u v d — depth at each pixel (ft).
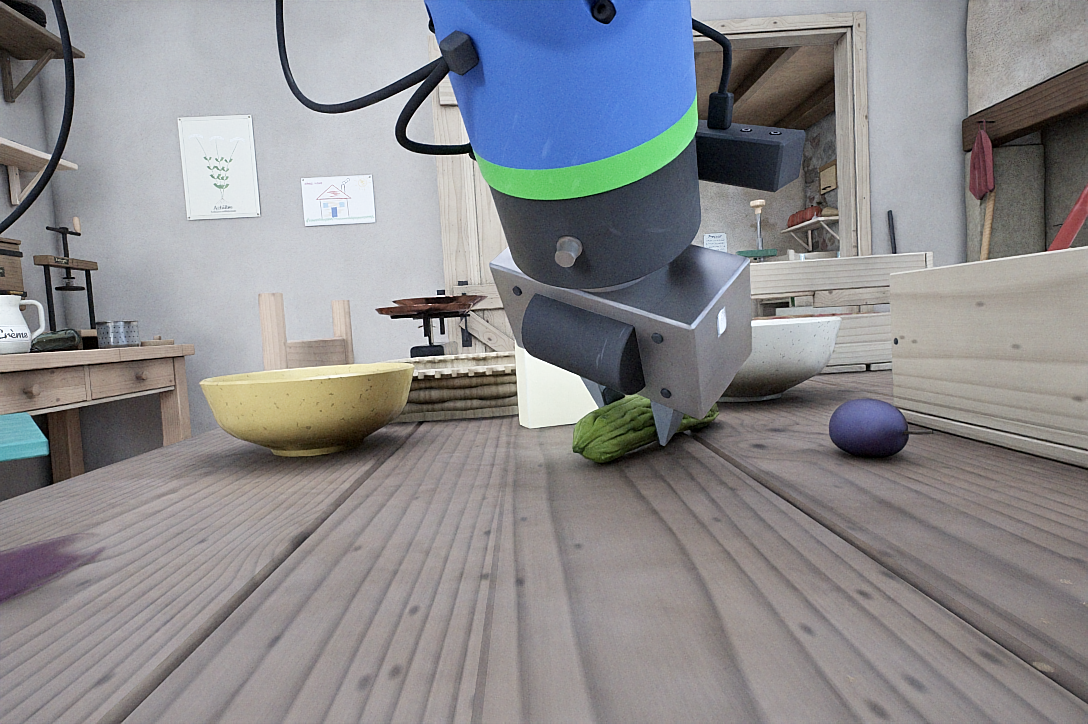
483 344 8.977
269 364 3.359
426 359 3.118
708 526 0.914
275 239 9.304
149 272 9.279
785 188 20.326
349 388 1.543
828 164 18.481
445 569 0.812
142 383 7.934
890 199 9.512
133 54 9.126
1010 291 1.244
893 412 1.232
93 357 6.924
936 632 0.593
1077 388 1.111
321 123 9.237
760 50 13.640
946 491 1.026
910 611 0.634
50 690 0.594
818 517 0.947
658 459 1.357
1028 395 1.217
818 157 19.272
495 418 2.101
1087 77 7.385
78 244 9.230
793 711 0.488
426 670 0.576
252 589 0.816
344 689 0.555
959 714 0.476
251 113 9.208
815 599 0.670
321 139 9.247
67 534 1.090
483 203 8.895
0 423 1.977
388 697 0.538
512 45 0.779
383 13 9.192
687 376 1.102
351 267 9.352
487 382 2.151
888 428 1.216
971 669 0.532
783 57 13.268
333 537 0.969
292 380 1.488
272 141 9.234
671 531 0.902
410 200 9.325
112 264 9.259
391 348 9.421
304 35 9.173
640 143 0.872
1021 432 1.240
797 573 0.737
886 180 9.495
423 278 9.386
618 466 1.315
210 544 0.983
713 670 0.549
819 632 0.602
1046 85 7.933
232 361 9.373
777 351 1.968
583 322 1.148
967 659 0.547
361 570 0.827
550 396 1.869
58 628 0.724
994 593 0.669
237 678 0.585
